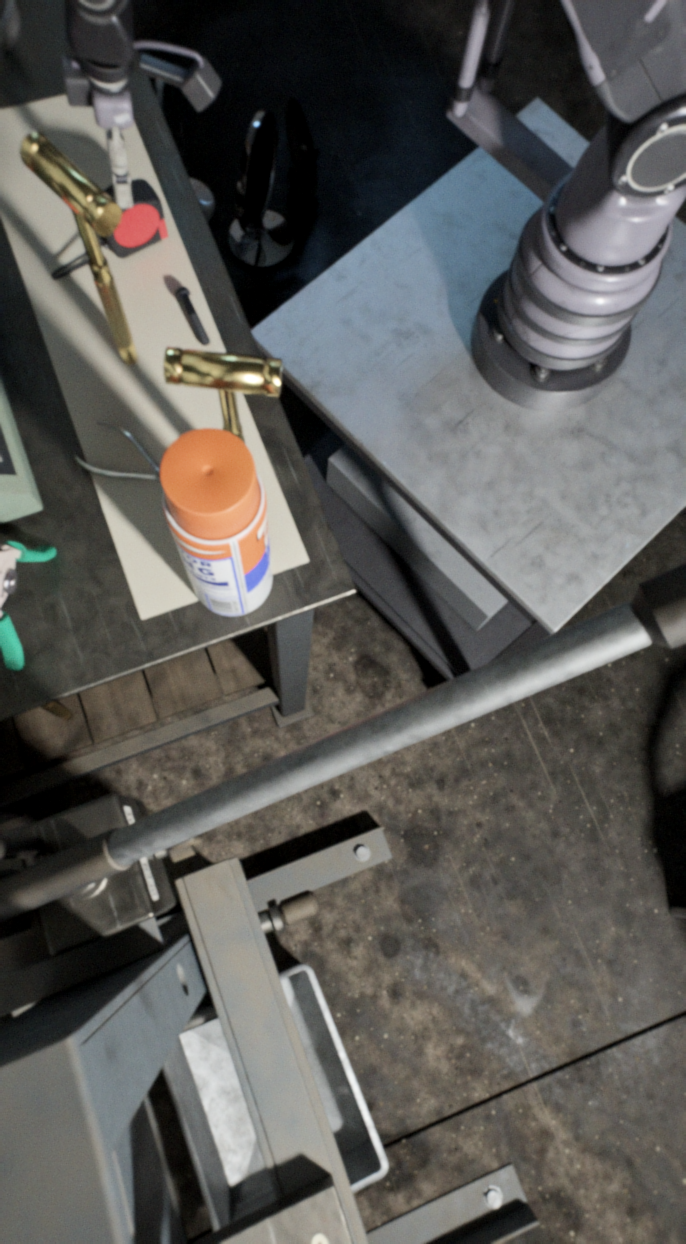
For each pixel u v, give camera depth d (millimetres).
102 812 570
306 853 1591
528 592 1007
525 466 1049
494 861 1599
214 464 584
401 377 1075
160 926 1141
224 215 1947
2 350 878
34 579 817
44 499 838
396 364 1080
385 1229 1437
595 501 1040
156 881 603
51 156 642
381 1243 1432
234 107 2023
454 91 918
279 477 853
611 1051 1522
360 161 1997
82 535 830
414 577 1506
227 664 1465
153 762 1625
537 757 1652
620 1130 1491
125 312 893
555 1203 1461
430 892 1581
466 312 1103
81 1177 191
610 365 1037
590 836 1617
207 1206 1327
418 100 2045
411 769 1638
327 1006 1525
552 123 1182
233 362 603
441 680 1685
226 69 2048
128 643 804
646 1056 1522
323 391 1067
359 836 1538
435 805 1622
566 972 1553
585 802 1633
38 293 896
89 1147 192
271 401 874
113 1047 414
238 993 737
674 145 734
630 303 906
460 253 1125
